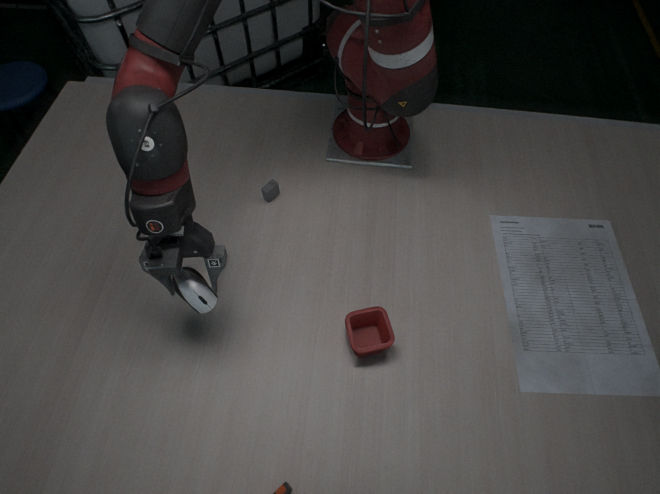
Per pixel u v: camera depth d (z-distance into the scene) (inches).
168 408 31.87
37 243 39.24
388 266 38.21
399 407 32.02
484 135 46.65
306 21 87.86
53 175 43.46
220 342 34.54
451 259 38.61
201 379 33.00
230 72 85.49
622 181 43.46
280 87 98.23
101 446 30.46
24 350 34.03
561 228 40.40
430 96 30.47
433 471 29.80
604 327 35.31
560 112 94.67
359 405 32.09
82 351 34.05
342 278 37.57
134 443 30.59
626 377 33.16
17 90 71.42
